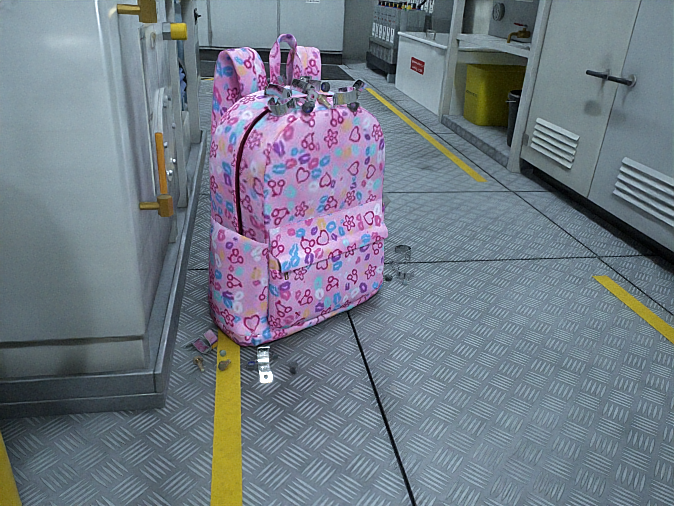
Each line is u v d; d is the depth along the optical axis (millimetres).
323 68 4341
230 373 928
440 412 869
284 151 872
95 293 764
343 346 1015
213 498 703
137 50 805
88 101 652
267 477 738
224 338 1017
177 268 1108
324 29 4441
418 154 2226
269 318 984
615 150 1515
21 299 750
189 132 1975
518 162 2054
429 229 1533
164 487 716
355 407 870
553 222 1634
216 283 984
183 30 1090
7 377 788
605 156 1557
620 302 1216
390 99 3311
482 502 720
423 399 895
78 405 818
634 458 802
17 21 604
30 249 721
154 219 920
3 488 442
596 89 1588
